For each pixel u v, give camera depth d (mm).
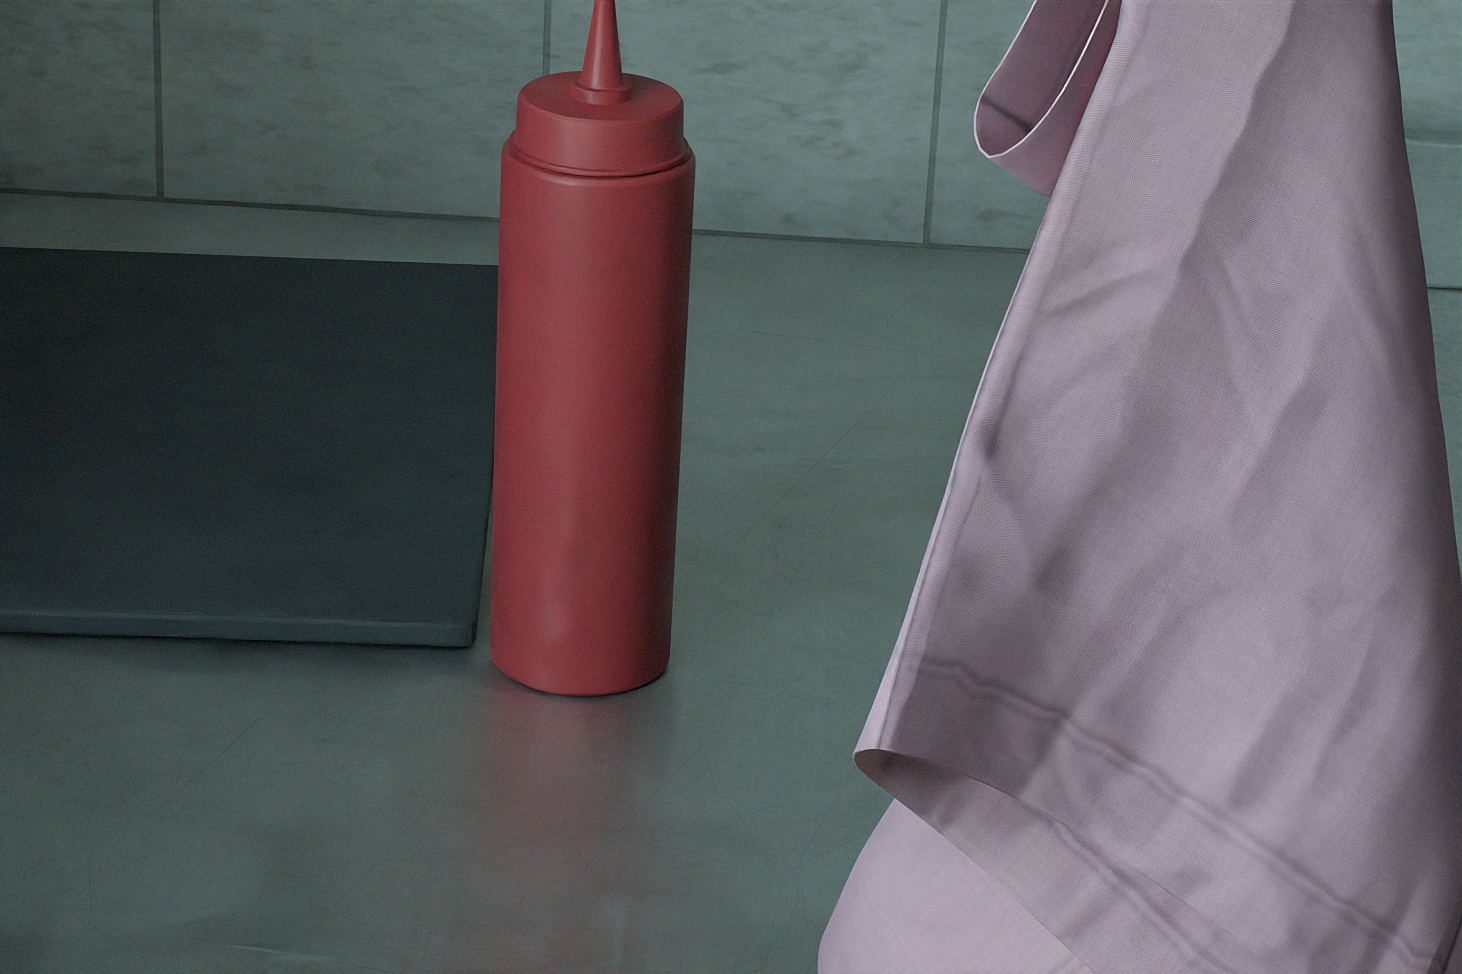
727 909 876
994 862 703
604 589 964
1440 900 705
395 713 964
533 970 845
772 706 979
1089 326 645
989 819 700
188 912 862
